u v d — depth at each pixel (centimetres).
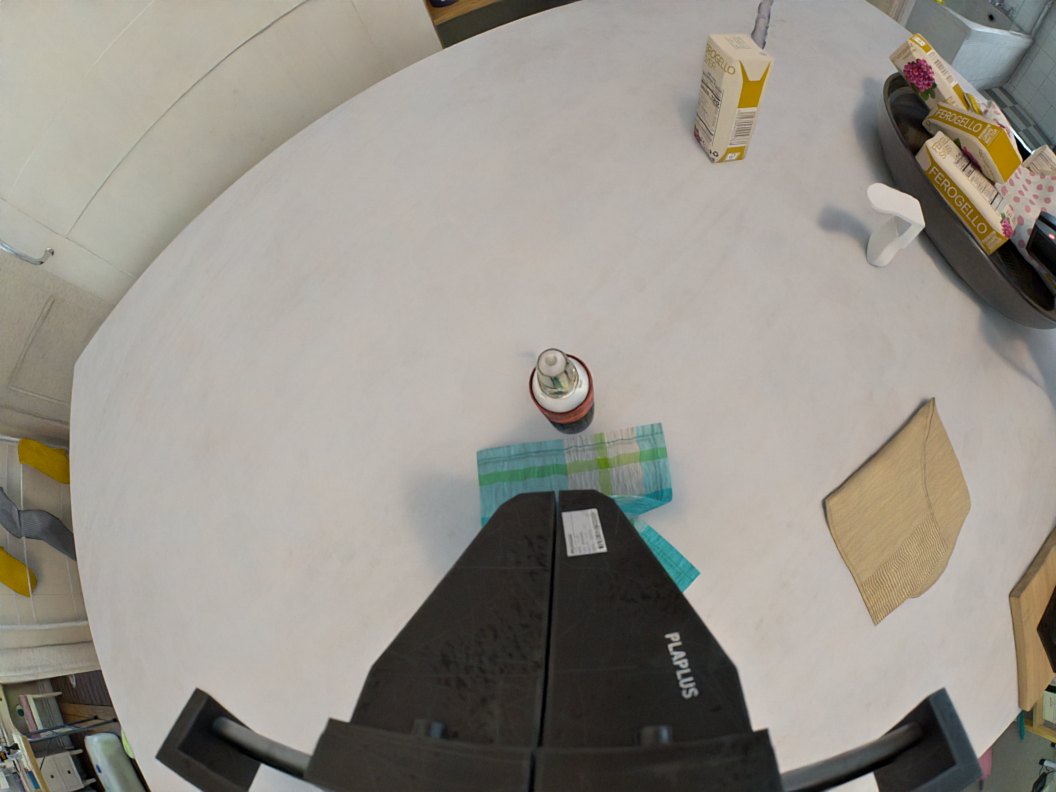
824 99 27.3
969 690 12.6
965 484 17.0
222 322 34.4
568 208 28.9
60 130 22.4
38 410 61.0
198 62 30.0
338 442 27.9
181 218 48.6
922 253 22.0
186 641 26.6
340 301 31.1
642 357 25.0
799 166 26.1
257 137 45.6
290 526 27.1
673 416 23.7
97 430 37.6
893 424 20.2
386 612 24.1
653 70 31.7
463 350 27.6
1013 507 15.4
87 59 18.5
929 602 16.3
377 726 5.2
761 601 19.8
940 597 16.1
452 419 26.5
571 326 26.5
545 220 29.0
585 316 26.4
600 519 9.7
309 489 27.5
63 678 127.7
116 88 24.7
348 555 25.6
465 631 7.1
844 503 19.3
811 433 21.5
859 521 19.1
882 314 22.0
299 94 43.3
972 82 87.3
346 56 41.7
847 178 24.9
